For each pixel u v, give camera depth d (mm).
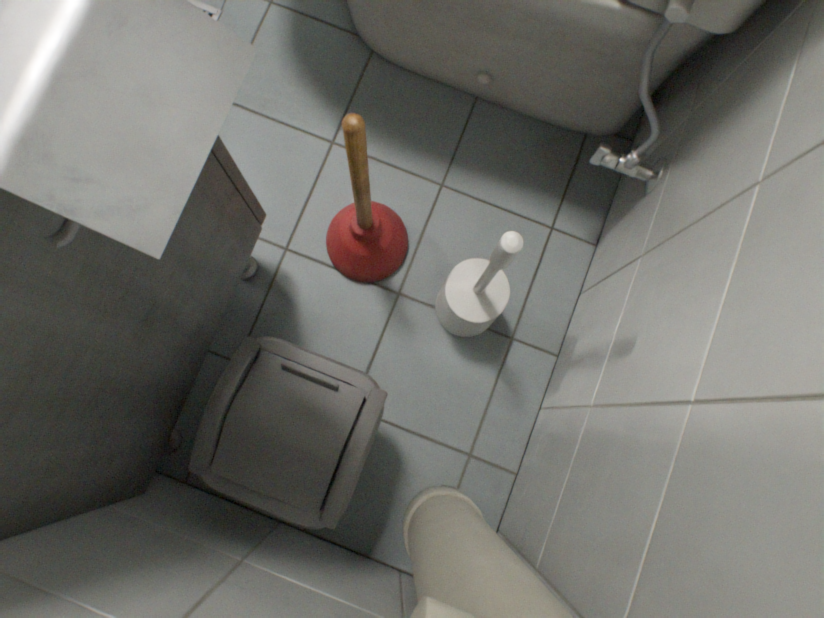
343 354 992
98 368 556
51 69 273
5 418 448
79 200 281
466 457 974
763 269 465
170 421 796
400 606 766
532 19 751
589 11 679
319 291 1007
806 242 422
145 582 540
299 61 1068
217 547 711
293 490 733
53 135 274
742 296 480
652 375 594
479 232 1031
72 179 279
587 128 1038
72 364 510
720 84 728
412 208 1034
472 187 1043
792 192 466
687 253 625
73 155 279
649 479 517
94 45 280
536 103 1008
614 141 1065
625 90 890
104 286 513
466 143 1055
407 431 979
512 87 987
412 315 1006
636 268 774
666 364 572
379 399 754
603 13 675
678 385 531
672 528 451
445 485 966
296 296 1004
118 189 289
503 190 1044
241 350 751
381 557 946
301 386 750
